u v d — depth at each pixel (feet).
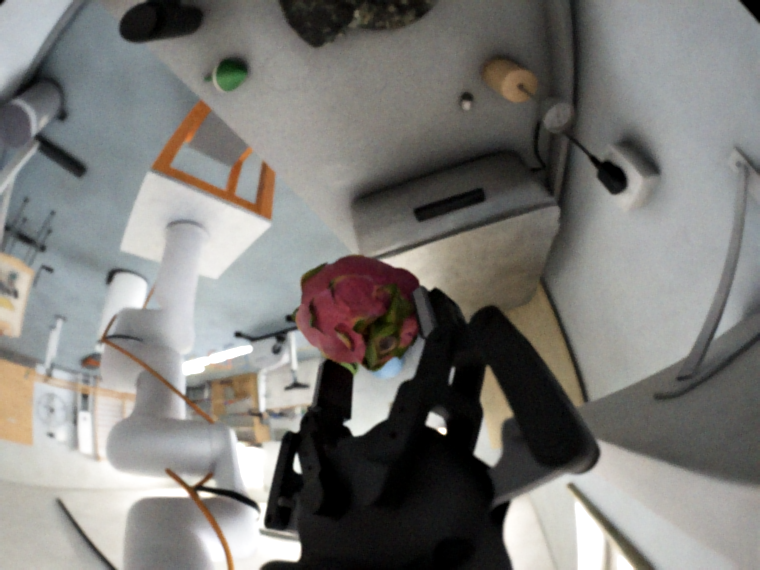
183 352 1.551
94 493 9.806
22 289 1.915
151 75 2.088
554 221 1.346
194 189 1.564
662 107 0.477
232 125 1.081
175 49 0.615
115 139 2.714
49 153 2.090
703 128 0.342
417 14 0.628
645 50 0.354
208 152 2.749
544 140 1.387
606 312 1.648
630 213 1.034
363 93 1.068
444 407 0.272
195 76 0.776
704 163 0.420
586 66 0.728
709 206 0.481
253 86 0.919
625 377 1.483
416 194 1.559
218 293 7.799
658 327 1.028
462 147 1.443
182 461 0.760
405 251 1.457
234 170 3.208
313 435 0.359
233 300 8.363
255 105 1.015
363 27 0.688
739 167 0.260
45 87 1.094
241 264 6.721
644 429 0.215
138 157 3.213
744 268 0.374
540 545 5.120
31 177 2.261
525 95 0.927
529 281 2.098
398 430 0.247
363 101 1.110
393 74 0.984
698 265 0.637
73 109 1.831
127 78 1.938
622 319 1.430
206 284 7.221
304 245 6.524
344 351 0.502
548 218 1.315
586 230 1.601
